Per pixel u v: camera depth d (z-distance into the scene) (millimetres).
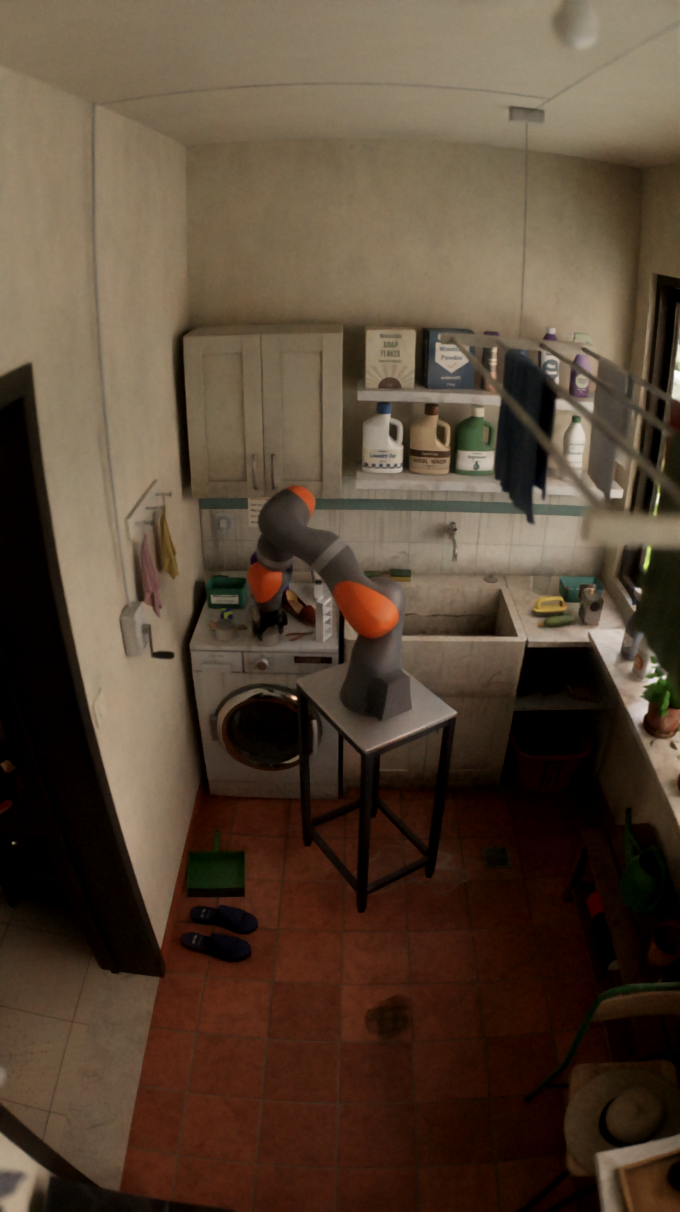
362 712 2374
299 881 2798
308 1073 2006
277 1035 2141
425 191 2487
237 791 3199
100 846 1961
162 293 2335
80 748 1770
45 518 1479
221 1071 1995
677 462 1064
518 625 2905
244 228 2574
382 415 2806
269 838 3011
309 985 2341
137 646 2107
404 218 2547
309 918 2626
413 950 2484
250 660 2837
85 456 1739
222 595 3034
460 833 3036
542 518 3157
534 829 3040
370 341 2614
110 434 1924
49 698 1693
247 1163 1680
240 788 3189
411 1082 1971
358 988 2331
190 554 3019
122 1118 1779
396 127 2103
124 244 1867
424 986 2333
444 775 2518
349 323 2768
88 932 2207
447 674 2883
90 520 1802
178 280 2538
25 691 1685
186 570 2951
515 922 2583
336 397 2619
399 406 2936
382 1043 2118
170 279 2421
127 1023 2131
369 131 2209
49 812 1884
